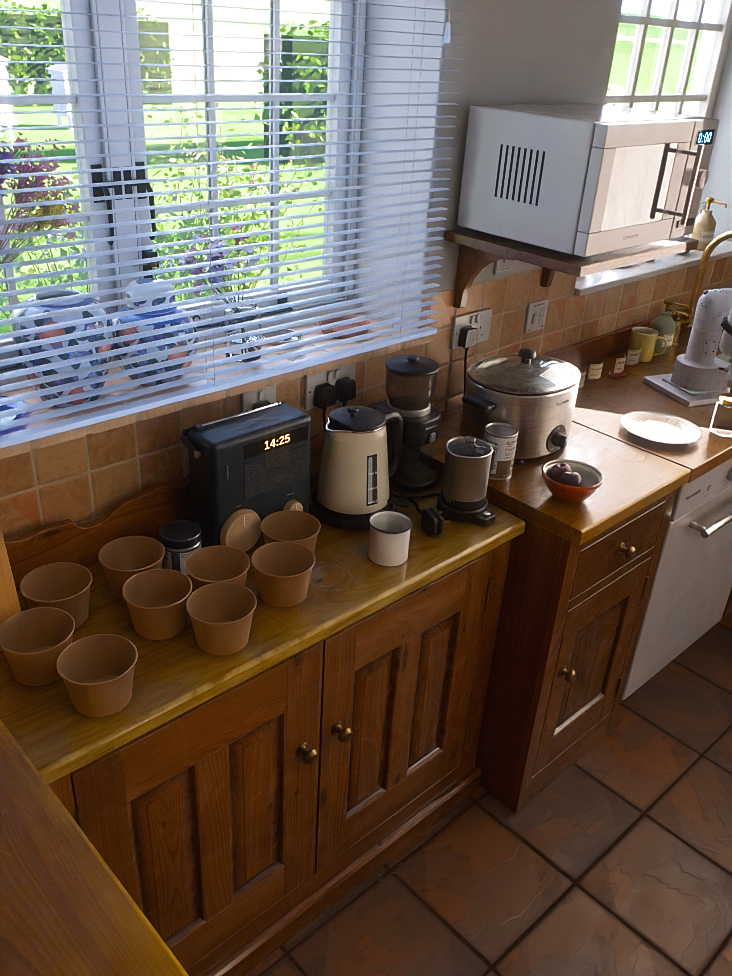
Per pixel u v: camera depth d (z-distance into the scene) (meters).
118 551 1.537
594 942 1.860
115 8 1.508
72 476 1.541
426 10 1.759
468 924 1.881
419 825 2.055
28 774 1.099
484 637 1.938
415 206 1.941
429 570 1.634
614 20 2.102
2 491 1.456
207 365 1.614
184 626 1.439
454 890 1.953
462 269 2.041
